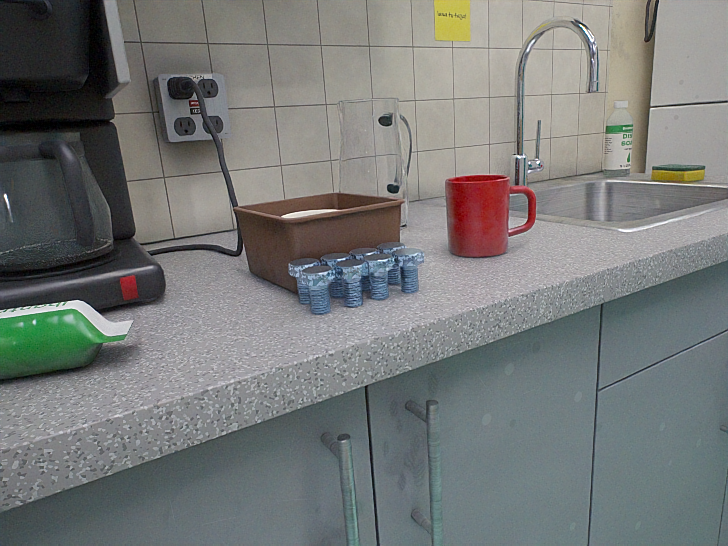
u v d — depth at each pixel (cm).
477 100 121.1
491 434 58.8
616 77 145.4
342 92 103.4
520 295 50.8
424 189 118.4
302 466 46.5
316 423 46.3
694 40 134.1
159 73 86.1
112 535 38.9
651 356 73.2
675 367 77.3
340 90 103.1
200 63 89.0
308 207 69.6
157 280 55.5
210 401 36.5
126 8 81.9
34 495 31.9
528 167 122.5
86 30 49.7
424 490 55.1
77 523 37.4
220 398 36.9
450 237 67.1
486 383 56.7
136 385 37.5
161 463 39.7
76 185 48.9
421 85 112.5
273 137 98.0
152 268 55.1
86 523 37.7
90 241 50.9
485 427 58.1
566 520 70.3
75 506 37.1
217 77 85.9
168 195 90.5
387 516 53.0
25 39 46.9
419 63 111.2
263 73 94.7
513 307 50.6
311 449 46.6
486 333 49.4
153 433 34.9
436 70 113.7
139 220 88.9
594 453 70.7
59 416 33.9
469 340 48.4
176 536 41.6
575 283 54.8
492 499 61.2
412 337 44.8
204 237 92.8
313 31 98.0
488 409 57.7
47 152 50.0
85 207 49.7
